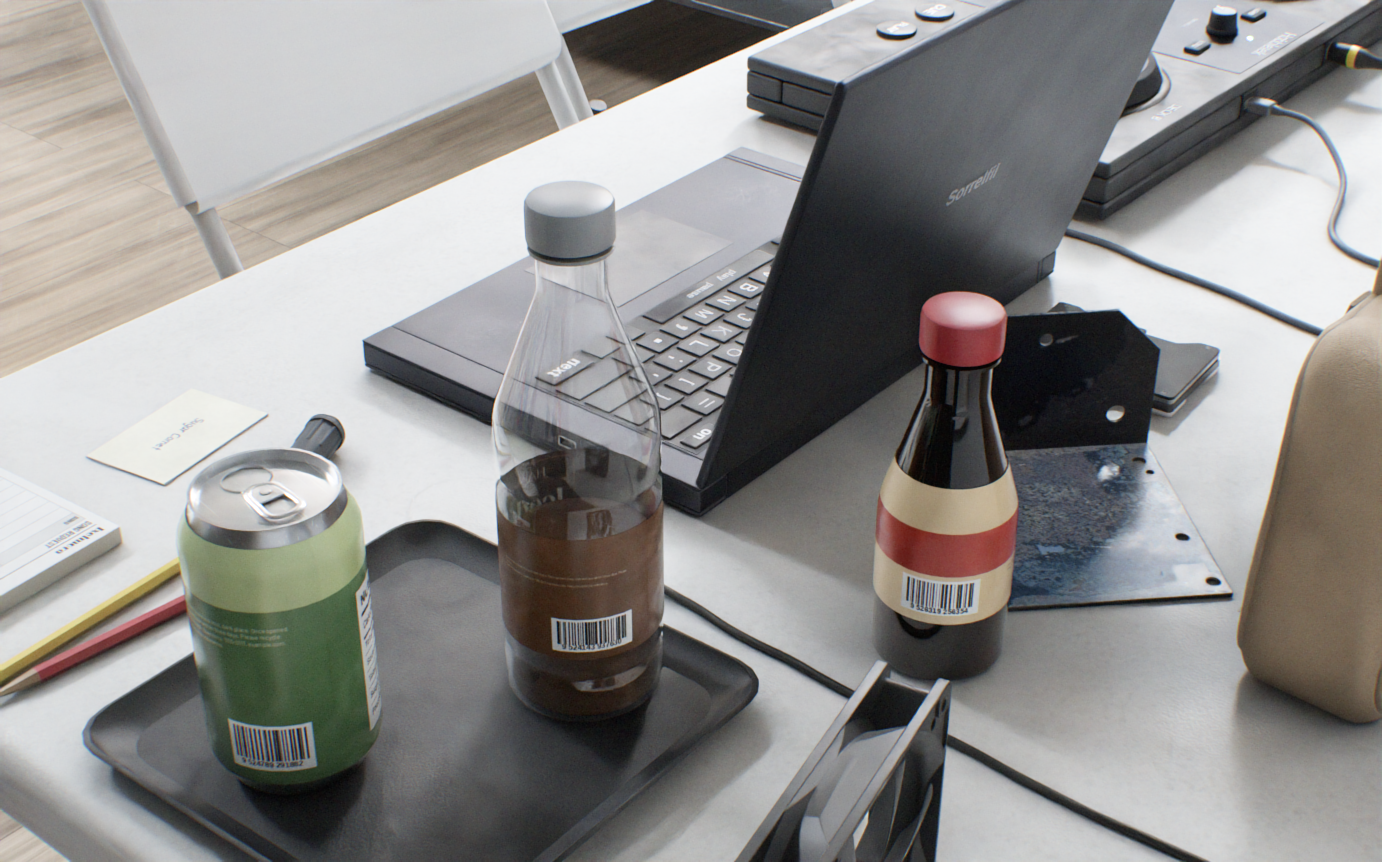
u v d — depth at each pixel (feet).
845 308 3.010
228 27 5.076
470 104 10.758
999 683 2.714
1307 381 2.471
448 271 3.749
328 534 2.335
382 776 2.539
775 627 2.820
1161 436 3.254
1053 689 2.703
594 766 2.555
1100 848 2.444
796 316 2.872
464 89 5.586
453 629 2.799
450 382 3.296
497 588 2.881
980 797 2.521
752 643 2.775
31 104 10.751
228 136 5.034
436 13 5.552
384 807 2.490
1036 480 3.129
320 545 2.326
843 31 4.434
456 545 2.953
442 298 3.657
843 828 1.907
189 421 3.283
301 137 5.186
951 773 2.559
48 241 9.348
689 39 11.587
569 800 2.501
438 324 3.449
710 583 2.909
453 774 2.542
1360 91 4.505
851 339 3.116
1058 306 3.548
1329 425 2.459
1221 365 3.451
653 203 3.863
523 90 10.926
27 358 8.410
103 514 3.059
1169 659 2.759
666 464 3.070
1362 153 4.214
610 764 2.559
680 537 3.008
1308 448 2.490
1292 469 2.520
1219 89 4.149
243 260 9.184
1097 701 2.682
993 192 3.216
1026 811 2.499
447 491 3.114
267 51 5.148
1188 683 2.715
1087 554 2.959
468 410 3.296
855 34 4.418
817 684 2.712
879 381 3.339
